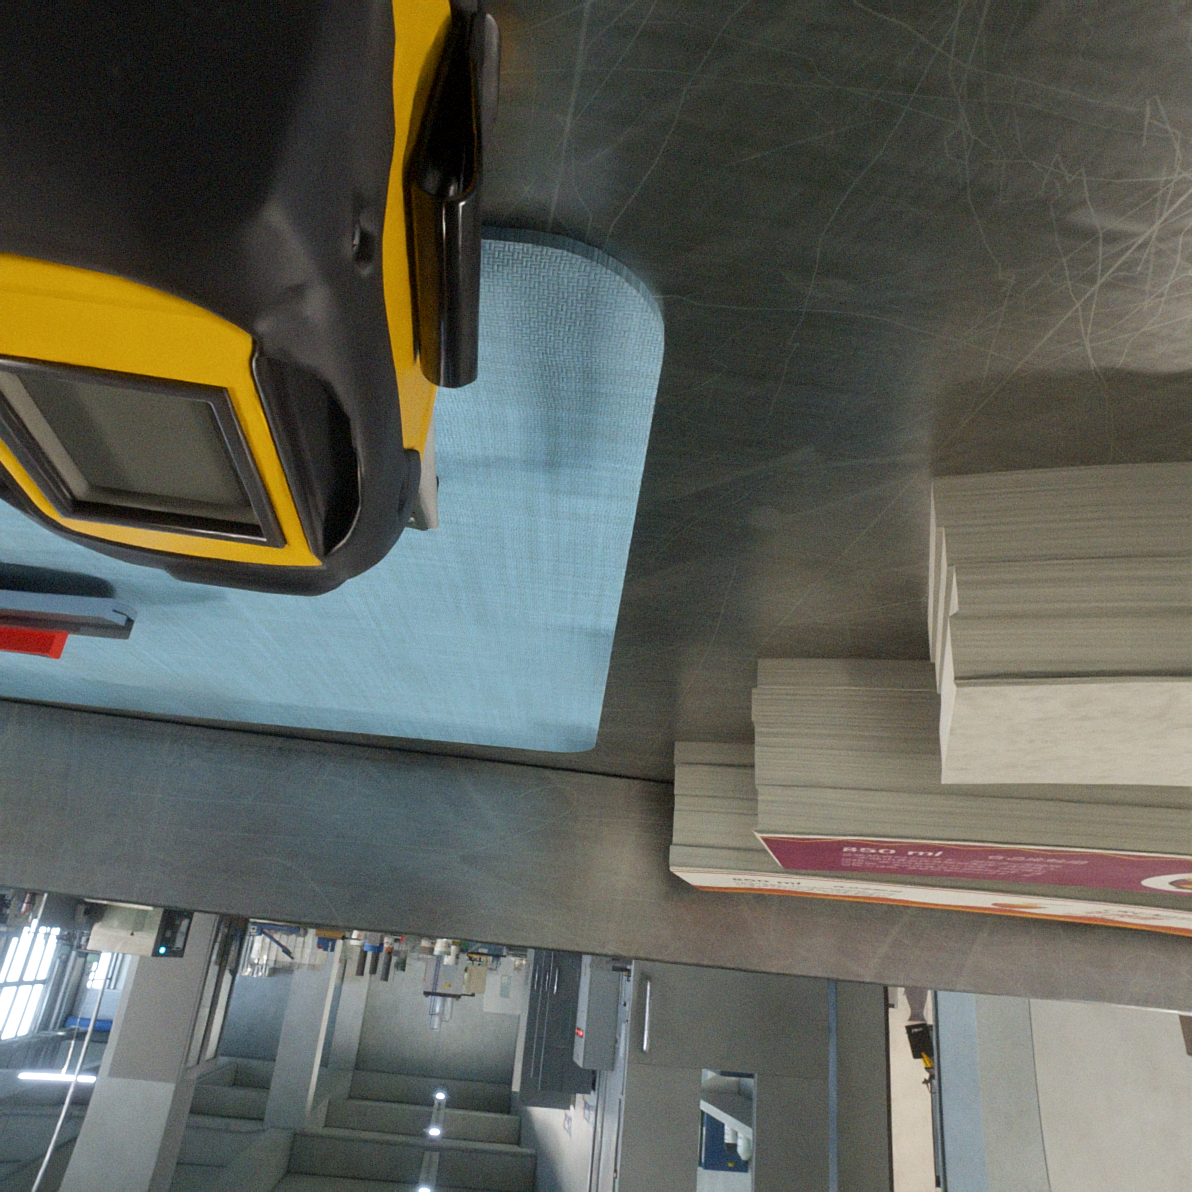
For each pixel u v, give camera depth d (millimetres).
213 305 59
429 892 476
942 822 271
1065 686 165
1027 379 158
